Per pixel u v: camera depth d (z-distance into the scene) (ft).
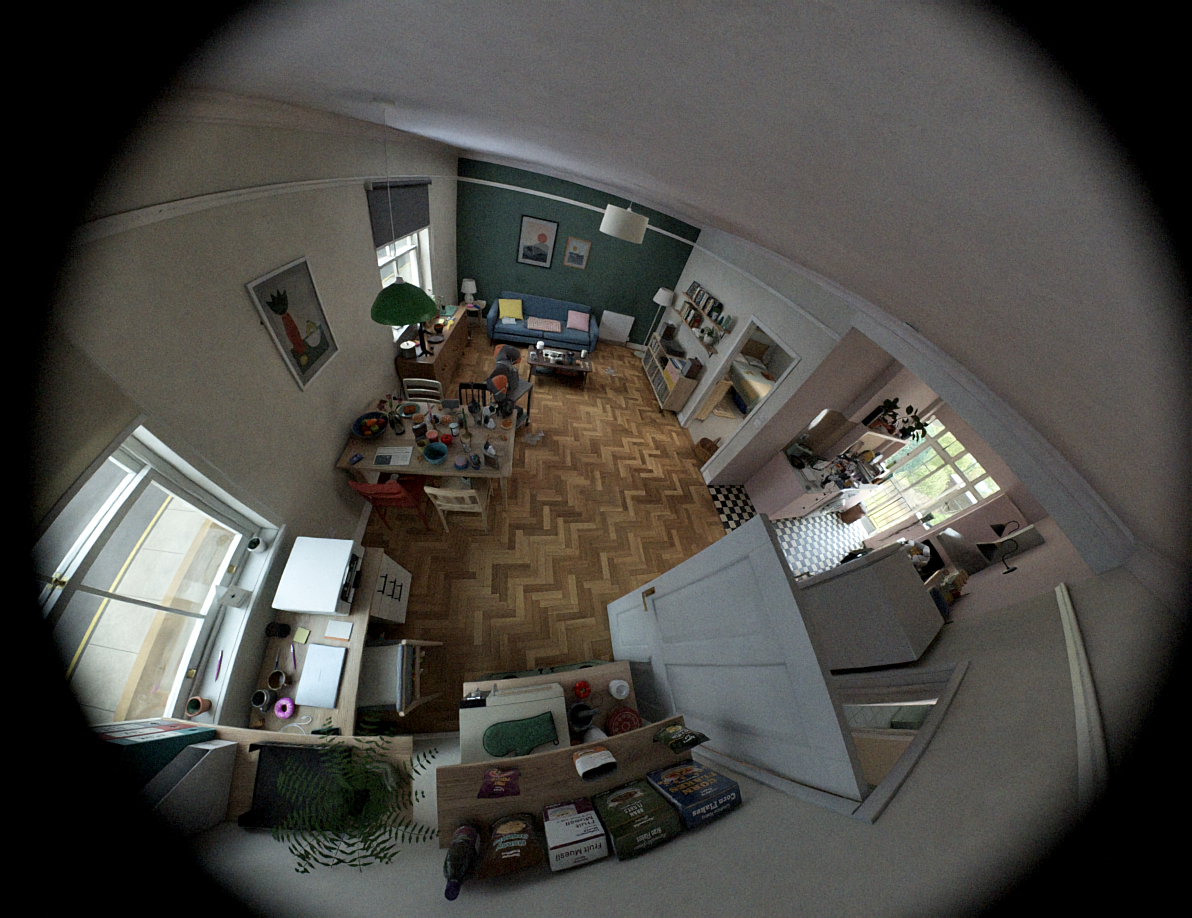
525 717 2.858
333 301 4.387
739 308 10.588
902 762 1.271
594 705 3.787
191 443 1.884
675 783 1.888
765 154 1.271
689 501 11.394
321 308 4.038
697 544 10.096
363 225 4.602
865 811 1.005
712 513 11.360
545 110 1.773
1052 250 0.412
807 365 7.680
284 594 3.029
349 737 1.780
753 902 0.678
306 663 2.846
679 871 1.018
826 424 10.123
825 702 1.700
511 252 12.503
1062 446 1.874
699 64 0.649
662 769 2.207
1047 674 1.104
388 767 1.663
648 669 4.815
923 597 3.621
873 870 0.607
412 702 3.639
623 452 12.030
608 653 6.752
